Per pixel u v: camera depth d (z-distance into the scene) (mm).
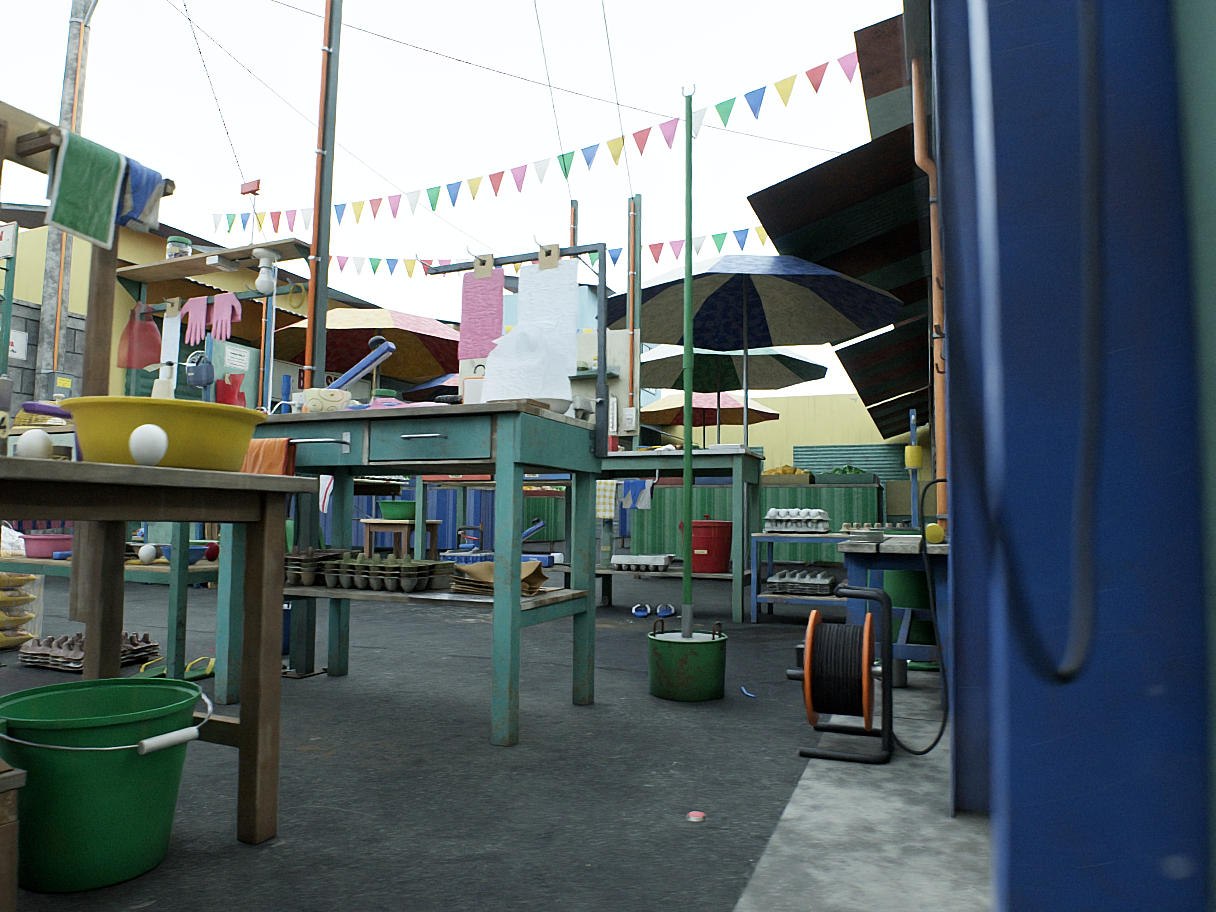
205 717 1207
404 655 2728
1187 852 333
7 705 1054
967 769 1315
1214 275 325
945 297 219
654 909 972
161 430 1008
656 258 7698
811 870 1082
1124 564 351
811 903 987
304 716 1881
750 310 6668
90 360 1357
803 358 7670
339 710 1947
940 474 3829
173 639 2048
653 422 12771
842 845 1167
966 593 1336
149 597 4381
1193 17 335
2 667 2355
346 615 2392
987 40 388
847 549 2053
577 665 2062
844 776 1485
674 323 6721
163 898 968
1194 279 350
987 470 223
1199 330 345
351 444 1882
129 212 1310
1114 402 357
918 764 1558
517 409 1693
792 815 1287
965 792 1313
